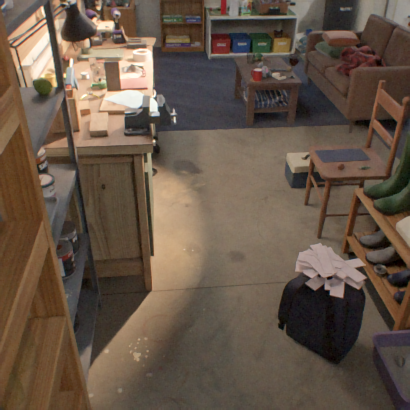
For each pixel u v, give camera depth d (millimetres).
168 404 1870
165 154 3750
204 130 4159
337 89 4269
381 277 2342
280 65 4472
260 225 2928
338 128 4228
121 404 1868
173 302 2352
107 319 2251
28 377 1021
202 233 2850
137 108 2017
